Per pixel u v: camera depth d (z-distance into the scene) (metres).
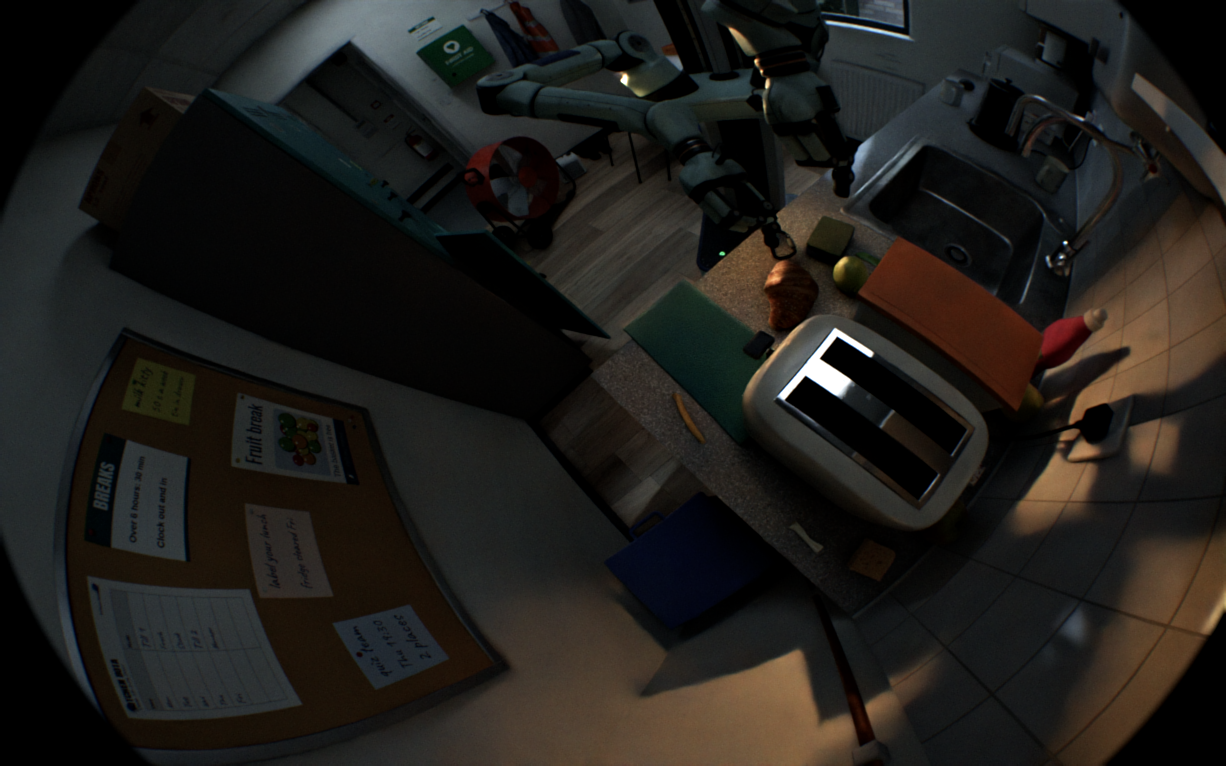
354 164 0.846
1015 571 0.135
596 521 1.210
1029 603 0.090
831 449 0.261
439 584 0.468
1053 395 0.243
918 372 0.249
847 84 1.068
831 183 0.549
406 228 0.655
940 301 0.303
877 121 1.175
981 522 0.249
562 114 0.449
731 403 0.490
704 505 0.791
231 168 0.249
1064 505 0.126
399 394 0.928
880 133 0.542
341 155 0.768
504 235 2.190
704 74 0.675
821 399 0.310
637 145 2.244
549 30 1.349
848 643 0.273
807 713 0.182
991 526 0.224
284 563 0.262
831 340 0.290
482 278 1.228
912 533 0.330
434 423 0.966
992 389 0.250
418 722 0.191
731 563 0.715
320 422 0.549
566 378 1.562
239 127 0.201
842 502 0.304
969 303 0.285
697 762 0.172
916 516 0.210
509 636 0.473
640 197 1.987
